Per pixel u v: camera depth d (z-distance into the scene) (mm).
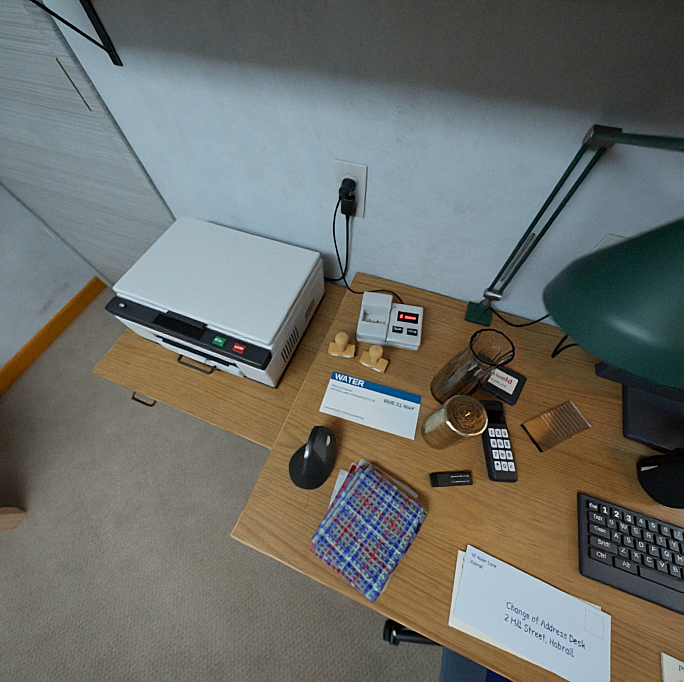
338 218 669
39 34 563
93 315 1635
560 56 342
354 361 645
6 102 755
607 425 568
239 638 984
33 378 1460
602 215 466
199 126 601
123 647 981
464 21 347
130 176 821
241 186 697
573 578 458
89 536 1134
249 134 575
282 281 647
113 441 1304
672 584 439
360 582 429
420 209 574
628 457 540
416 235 629
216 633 992
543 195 473
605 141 371
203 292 637
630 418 558
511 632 427
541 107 386
